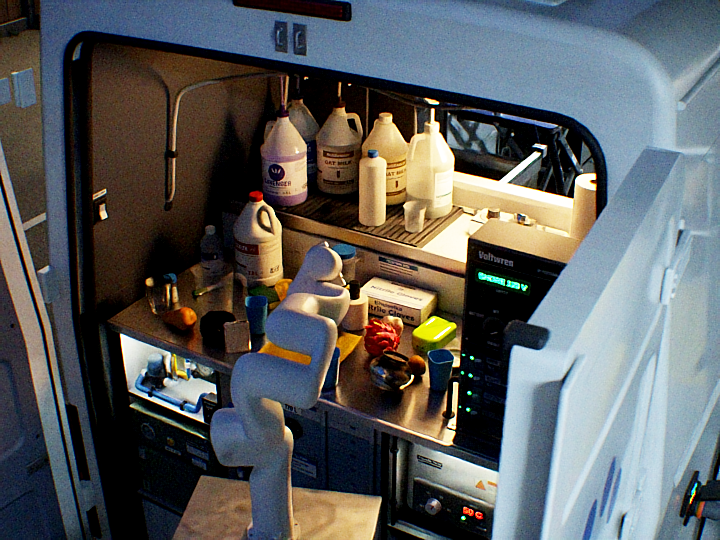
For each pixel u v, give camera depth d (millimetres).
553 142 4350
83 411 3041
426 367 2730
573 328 1002
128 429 3202
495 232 2244
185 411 2980
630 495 1930
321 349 1938
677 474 2306
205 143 3134
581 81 1788
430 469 2605
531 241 2206
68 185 2615
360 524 2338
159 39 2264
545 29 1787
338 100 3220
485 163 4483
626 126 1779
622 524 1975
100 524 3279
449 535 2664
